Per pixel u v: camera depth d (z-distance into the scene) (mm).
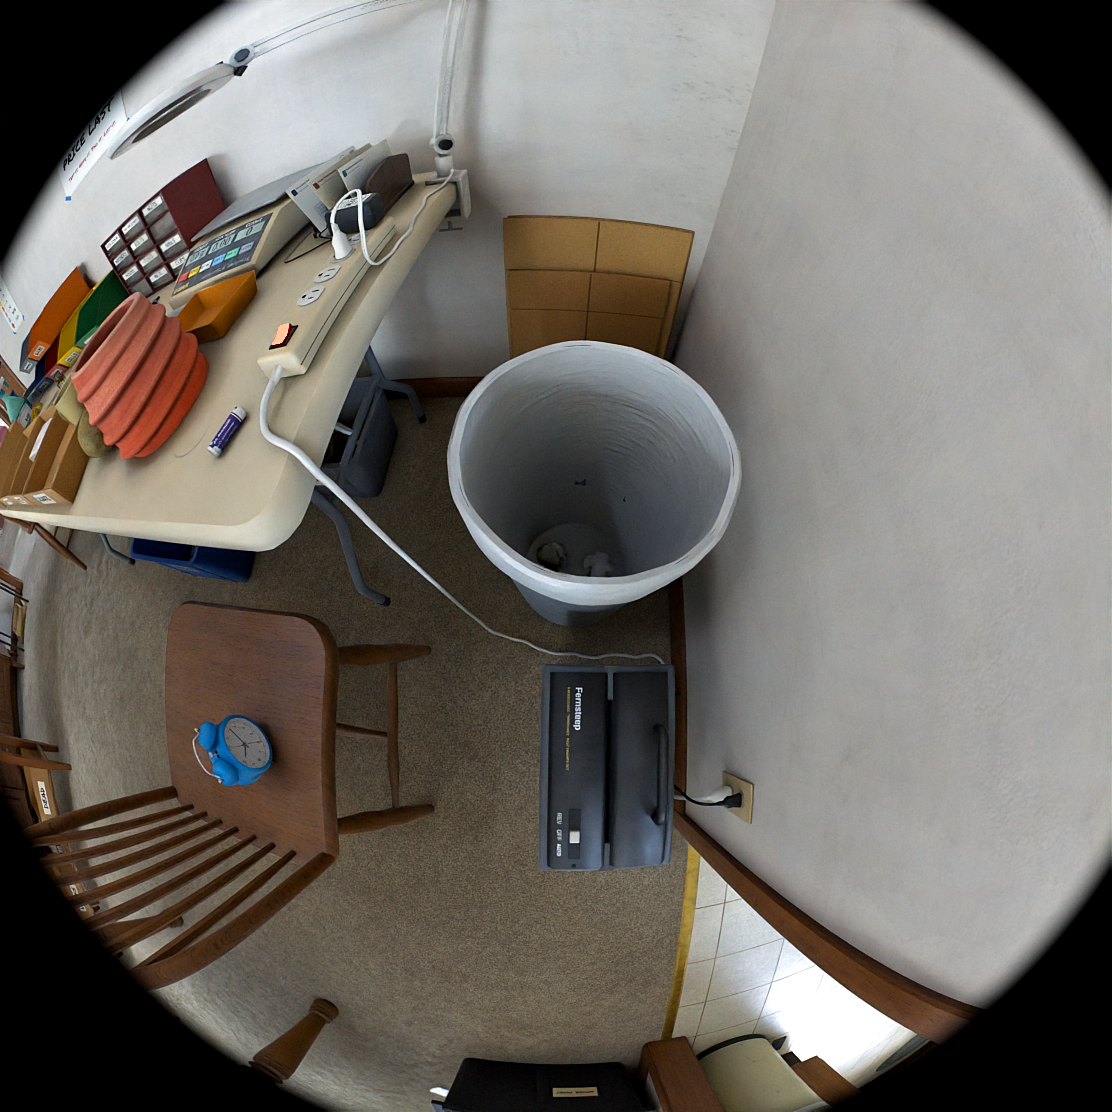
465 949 571
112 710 622
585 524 1020
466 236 676
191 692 393
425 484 1062
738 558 615
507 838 725
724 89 333
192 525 220
